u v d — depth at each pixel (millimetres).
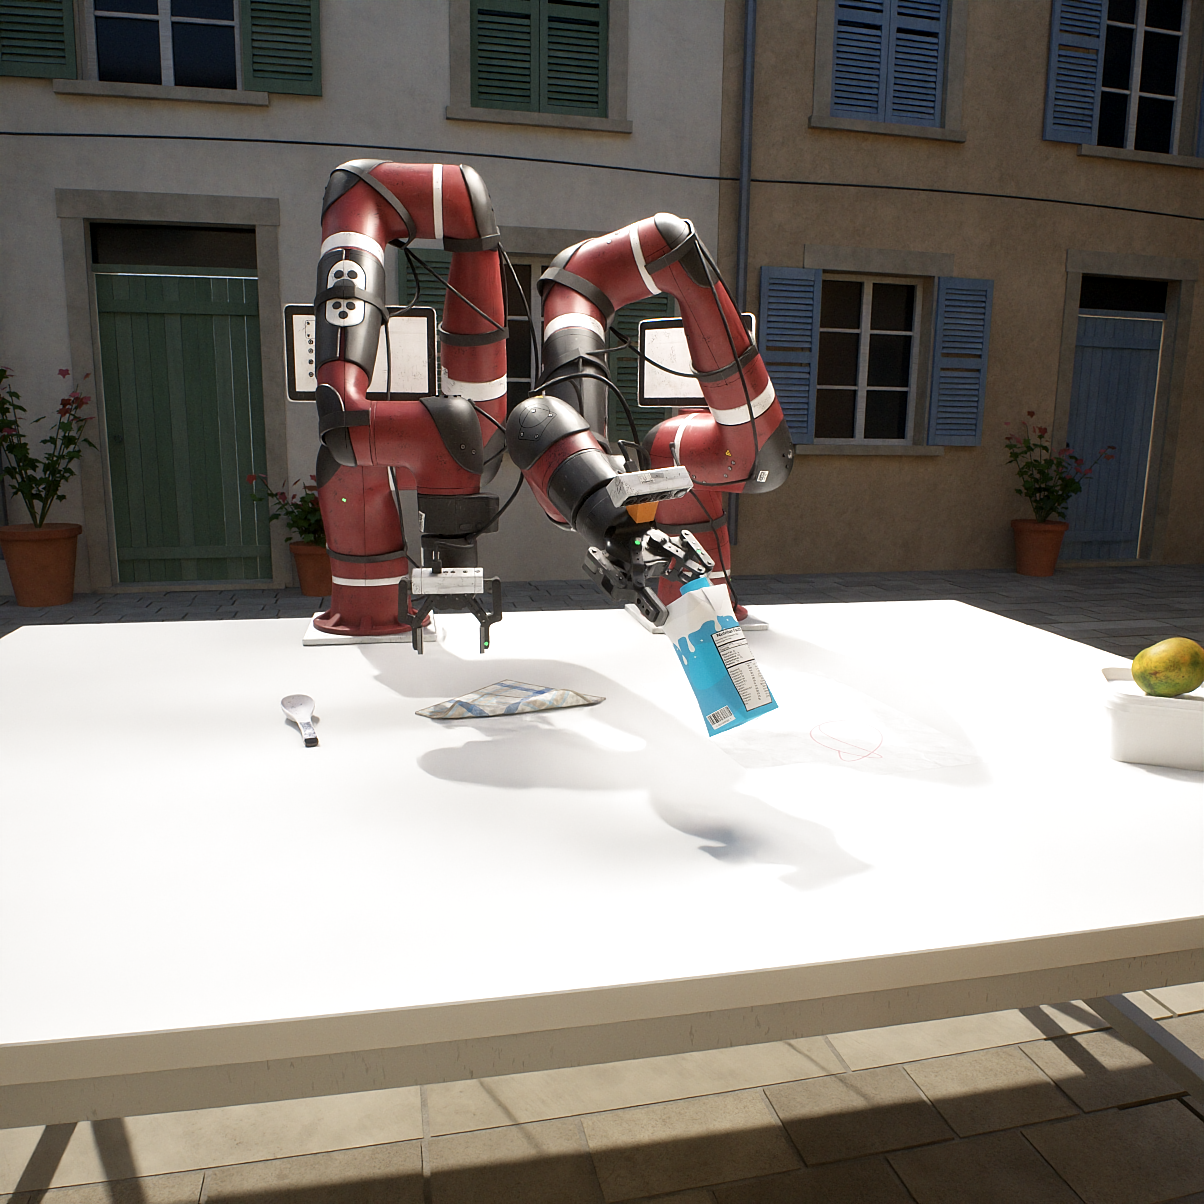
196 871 810
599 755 1107
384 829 900
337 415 1201
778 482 1609
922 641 1705
